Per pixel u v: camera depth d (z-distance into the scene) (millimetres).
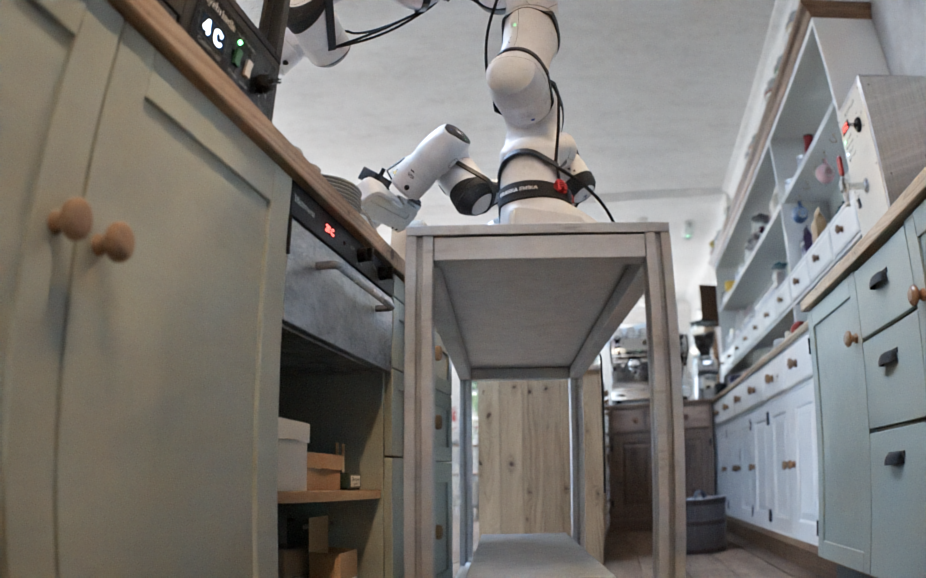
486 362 2128
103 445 591
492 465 3182
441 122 4833
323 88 4343
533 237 1022
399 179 1540
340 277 1234
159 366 699
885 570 1250
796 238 3154
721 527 3048
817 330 1901
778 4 3332
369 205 1538
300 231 1075
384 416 1474
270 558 882
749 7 3415
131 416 641
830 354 1775
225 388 834
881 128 1738
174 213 744
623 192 6030
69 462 531
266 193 962
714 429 4719
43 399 508
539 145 1240
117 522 593
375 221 1618
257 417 898
